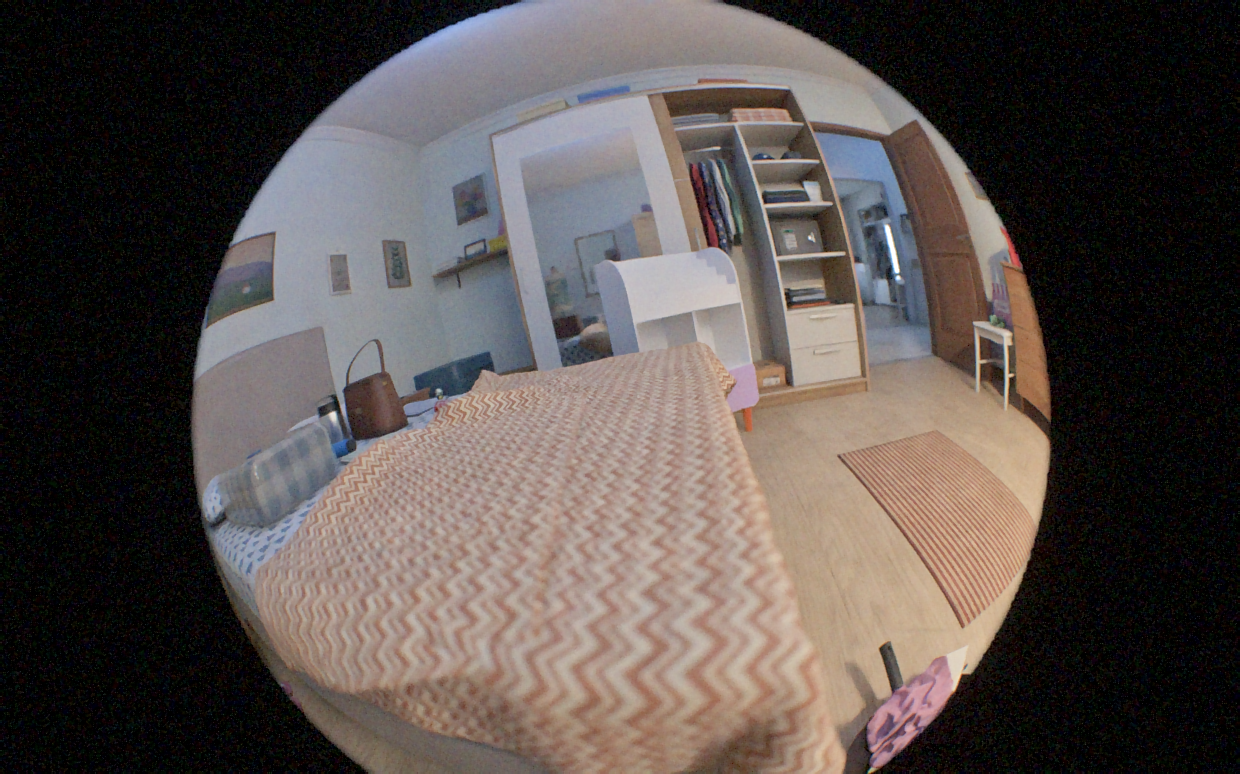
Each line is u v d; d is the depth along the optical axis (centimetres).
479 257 278.1
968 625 49.9
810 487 142.0
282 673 61.4
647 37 161.7
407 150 246.4
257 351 121.1
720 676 19.7
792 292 228.5
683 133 206.0
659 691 20.0
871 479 131.9
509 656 23.5
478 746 35.6
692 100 204.0
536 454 63.8
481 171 273.3
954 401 171.9
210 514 52.1
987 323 150.4
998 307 136.8
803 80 202.1
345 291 199.4
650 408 77.5
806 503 132.7
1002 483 88.1
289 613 28.0
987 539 71.3
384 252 238.3
